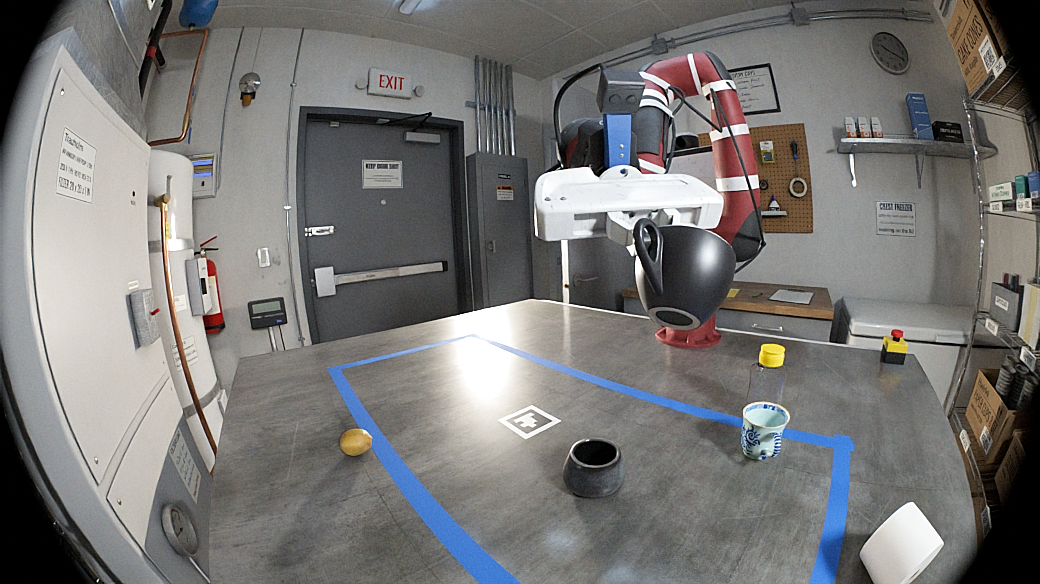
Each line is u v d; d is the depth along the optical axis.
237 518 0.235
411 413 0.587
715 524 0.263
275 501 0.293
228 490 0.278
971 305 0.547
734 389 0.571
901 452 0.207
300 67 1.534
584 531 0.298
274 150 1.525
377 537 0.278
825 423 0.369
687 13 1.611
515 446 0.483
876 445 0.256
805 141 1.365
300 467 0.381
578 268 1.766
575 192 0.314
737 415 0.478
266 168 1.506
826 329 1.027
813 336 1.077
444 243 2.498
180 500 0.286
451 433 0.522
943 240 0.731
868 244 1.165
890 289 1.061
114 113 0.206
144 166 0.383
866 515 0.159
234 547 0.187
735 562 0.200
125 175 0.296
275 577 0.173
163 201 0.571
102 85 0.143
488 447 0.482
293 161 1.617
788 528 0.212
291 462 0.387
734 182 0.620
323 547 0.242
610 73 0.281
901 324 0.714
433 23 1.798
